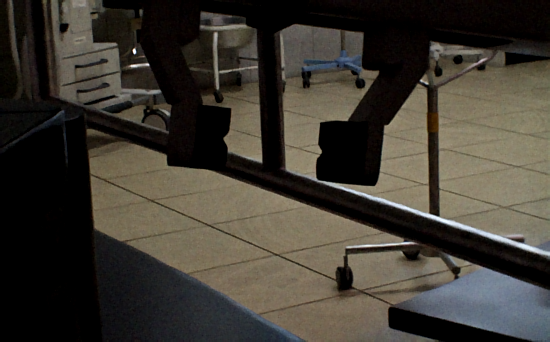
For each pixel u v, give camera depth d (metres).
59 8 4.903
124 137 0.926
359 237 3.799
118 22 6.463
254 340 0.641
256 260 3.609
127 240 3.880
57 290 0.430
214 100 6.378
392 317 0.661
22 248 0.395
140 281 0.738
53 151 0.428
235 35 6.341
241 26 6.292
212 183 4.579
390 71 0.378
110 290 0.724
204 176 4.696
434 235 0.615
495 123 5.450
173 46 0.353
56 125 0.432
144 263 0.773
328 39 7.119
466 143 5.068
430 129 3.241
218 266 3.568
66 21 4.946
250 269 3.526
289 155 4.994
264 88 0.740
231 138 5.389
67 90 4.977
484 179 4.451
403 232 0.637
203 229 3.965
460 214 4.002
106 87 5.200
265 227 3.955
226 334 0.650
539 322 0.629
